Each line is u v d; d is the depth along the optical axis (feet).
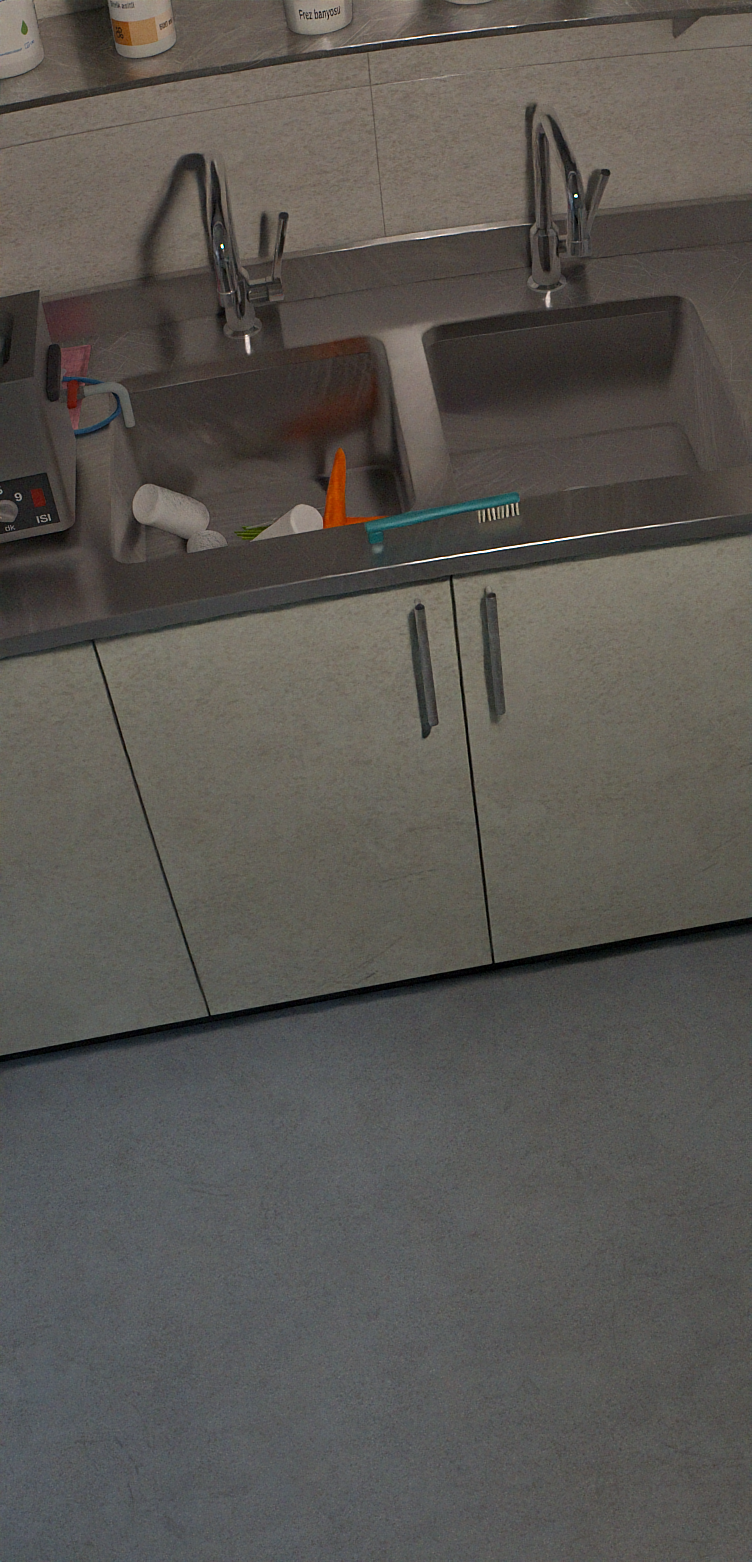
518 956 8.863
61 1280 8.176
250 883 7.971
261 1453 7.737
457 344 7.696
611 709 7.668
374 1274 8.259
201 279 7.450
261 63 6.024
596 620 7.240
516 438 8.169
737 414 7.299
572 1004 9.146
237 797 7.527
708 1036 9.057
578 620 7.216
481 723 7.546
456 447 8.126
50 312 7.362
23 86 5.941
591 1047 9.002
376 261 7.616
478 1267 8.297
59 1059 8.874
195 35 6.148
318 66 6.839
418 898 8.339
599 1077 8.904
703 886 8.776
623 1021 9.095
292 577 6.591
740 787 8.265
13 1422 7.758
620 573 7.069
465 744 7.622
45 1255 8.246
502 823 8.073
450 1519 7.602
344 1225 8.398
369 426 7.915
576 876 8.489
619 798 8.130
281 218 7.011
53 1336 8.011
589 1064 8.945
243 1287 8.196
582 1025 9.075
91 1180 8.486
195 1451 7.727
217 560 6.645
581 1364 8.038
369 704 7.299
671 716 7.789
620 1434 7.853
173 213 7.214
